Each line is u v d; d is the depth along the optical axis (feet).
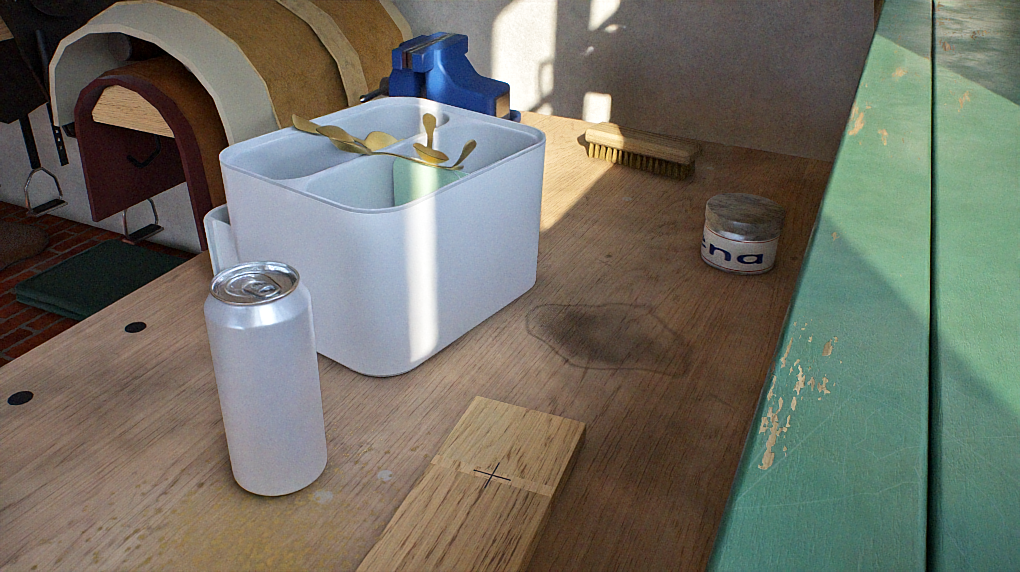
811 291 0.625
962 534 0.410
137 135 5.713
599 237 3.112
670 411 2.193
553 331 2.524
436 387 2.258
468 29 6.561
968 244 0.705
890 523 0.415
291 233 2.211
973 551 0.400
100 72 5.620
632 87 6.207
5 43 7.093
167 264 8.494
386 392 2.231
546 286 2.770
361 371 2.281
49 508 1.823
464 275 2.370
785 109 5.812
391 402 2.194
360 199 2.414
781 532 0.408
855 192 0.801
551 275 2.838
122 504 1.840
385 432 2.085
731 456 2.041
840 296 0.619
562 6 6.160
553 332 2.519
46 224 9.654
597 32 6.136
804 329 0.577
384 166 2.463
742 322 2.601
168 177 6.092
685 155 3.563
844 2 5.361
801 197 3.511
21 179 9.843
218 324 1.640
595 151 3.834
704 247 2.943
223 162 2.276
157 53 5.412
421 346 2.306
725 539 0.404
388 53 6.079
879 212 0.760
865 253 0.685
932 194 0.815
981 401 0.508
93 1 6.770
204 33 4.909
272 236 2.270
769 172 3.759
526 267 2.654
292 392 1.739
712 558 0.395
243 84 4.896
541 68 6.447
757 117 5.917
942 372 0.535
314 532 1.785
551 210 3.318
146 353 2.360
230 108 4.840
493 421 2.043
